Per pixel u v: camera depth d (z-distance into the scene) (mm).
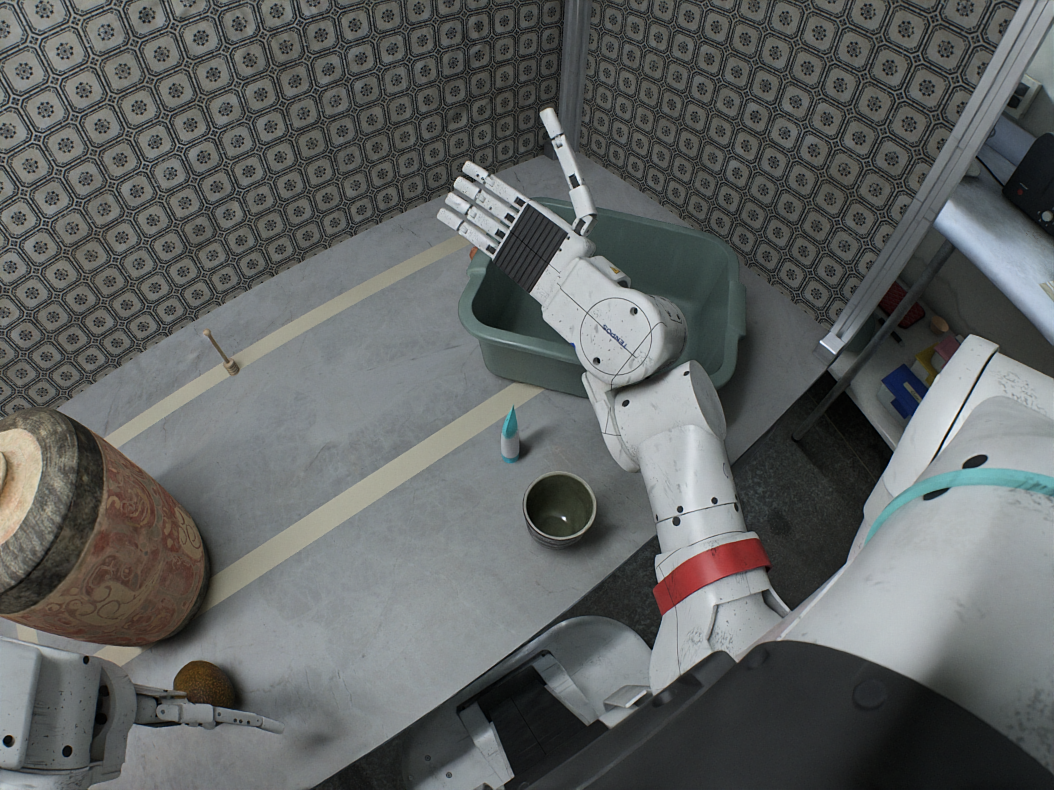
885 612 85
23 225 522
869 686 67
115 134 545
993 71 393
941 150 500
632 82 905
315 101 723
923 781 51
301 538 633
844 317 768
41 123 461
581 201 471
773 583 1286
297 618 574
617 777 85
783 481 1460
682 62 789
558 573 618
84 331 694
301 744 488
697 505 392
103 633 414
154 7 468
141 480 476
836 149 659
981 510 91
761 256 897
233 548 619
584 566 623
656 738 94
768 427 739
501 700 763
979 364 161
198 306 833
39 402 698
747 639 348
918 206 567
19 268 552
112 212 614
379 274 907
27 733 185
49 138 481
